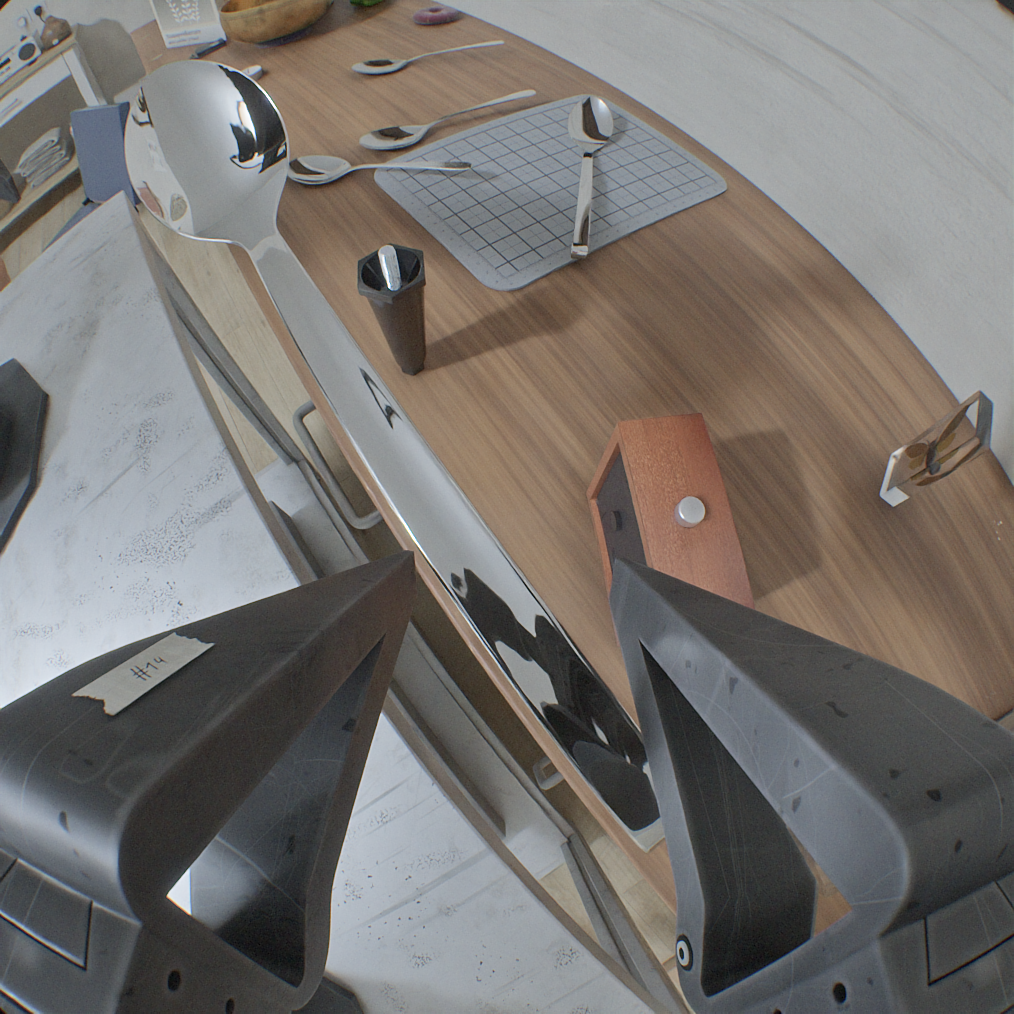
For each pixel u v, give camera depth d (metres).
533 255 0.410
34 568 0.283
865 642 0.323
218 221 0.120
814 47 0.293
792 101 0.358
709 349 0.391
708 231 0.435
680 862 0.060
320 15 0.549
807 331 0.403
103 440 0.315
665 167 0.460
